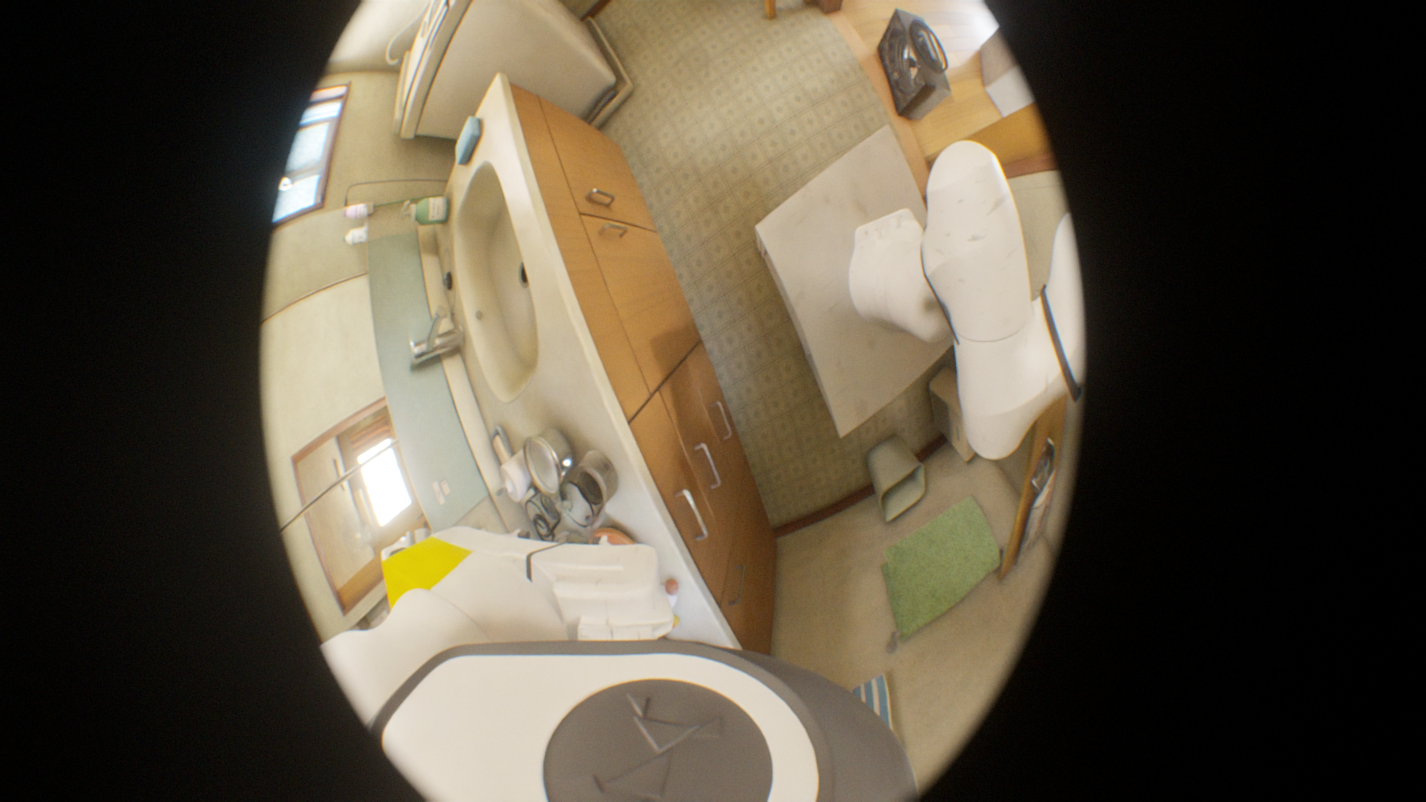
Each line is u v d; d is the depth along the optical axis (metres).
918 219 0.334
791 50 0.721
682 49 0.879
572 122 0.679
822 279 0.450
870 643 0.466
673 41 0.879
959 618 0.239
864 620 0.549
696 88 0.917
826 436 1.055
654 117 1.012
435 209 0.486
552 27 0.542
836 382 0.479
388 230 0.425
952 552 0.376
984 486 0.420
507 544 0.163
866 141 0.345
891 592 0.511
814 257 0.447
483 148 0.442
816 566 0.893
